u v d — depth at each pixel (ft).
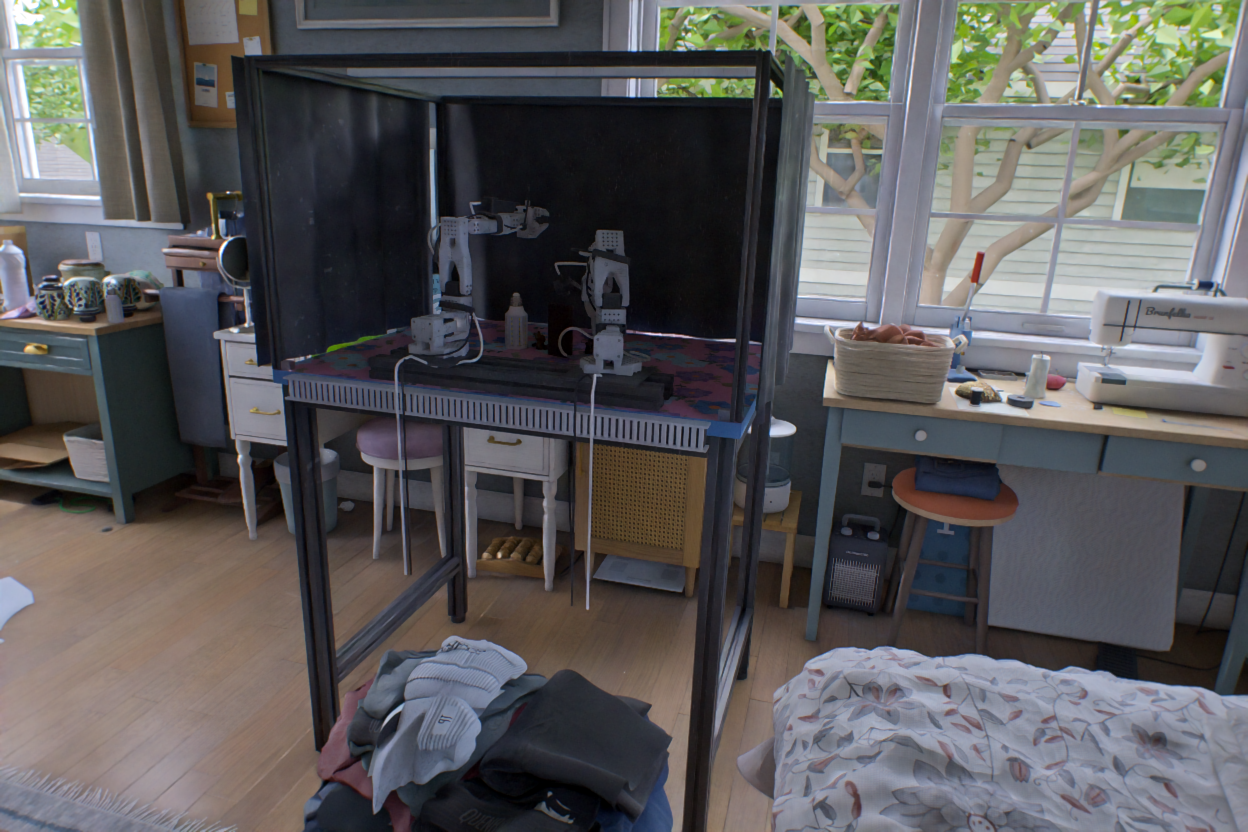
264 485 10.264
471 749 2.261
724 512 4.459
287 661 7.065
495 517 10.092
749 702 6.741
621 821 2.268
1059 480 7.976
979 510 6.838
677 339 6.454
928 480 7.119
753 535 6.639
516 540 9.202
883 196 8.185
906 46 7.877
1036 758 2.818
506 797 2.160
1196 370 7.106
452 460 7.282
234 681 6.763
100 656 7.028
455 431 7.191
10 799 5.386
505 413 4.542
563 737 2.356
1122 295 6.853
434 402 4.655
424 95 6.289
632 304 6.696
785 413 8.801
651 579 8.598
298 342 5.356
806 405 8.716
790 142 4.504
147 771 5.720
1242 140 7.214
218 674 6.847
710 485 4.440
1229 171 7.341
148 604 7.889
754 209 3.950
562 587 8.522
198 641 7.309
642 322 6.684
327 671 5.686
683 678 7.036
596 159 6.417
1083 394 7.247
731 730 6.387
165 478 10.151
